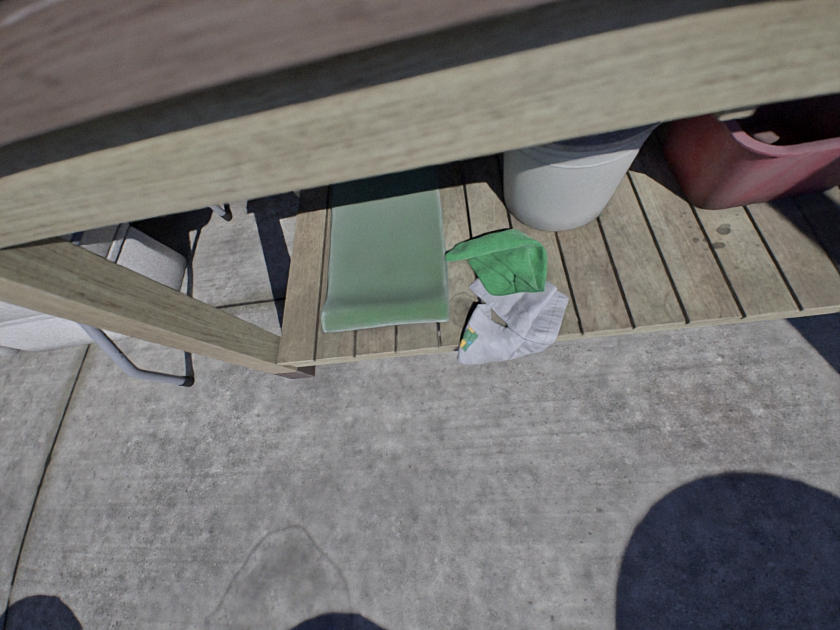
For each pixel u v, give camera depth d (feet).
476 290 2.203
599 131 0.648
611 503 2.068
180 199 0.760
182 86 0.434
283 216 3.612
